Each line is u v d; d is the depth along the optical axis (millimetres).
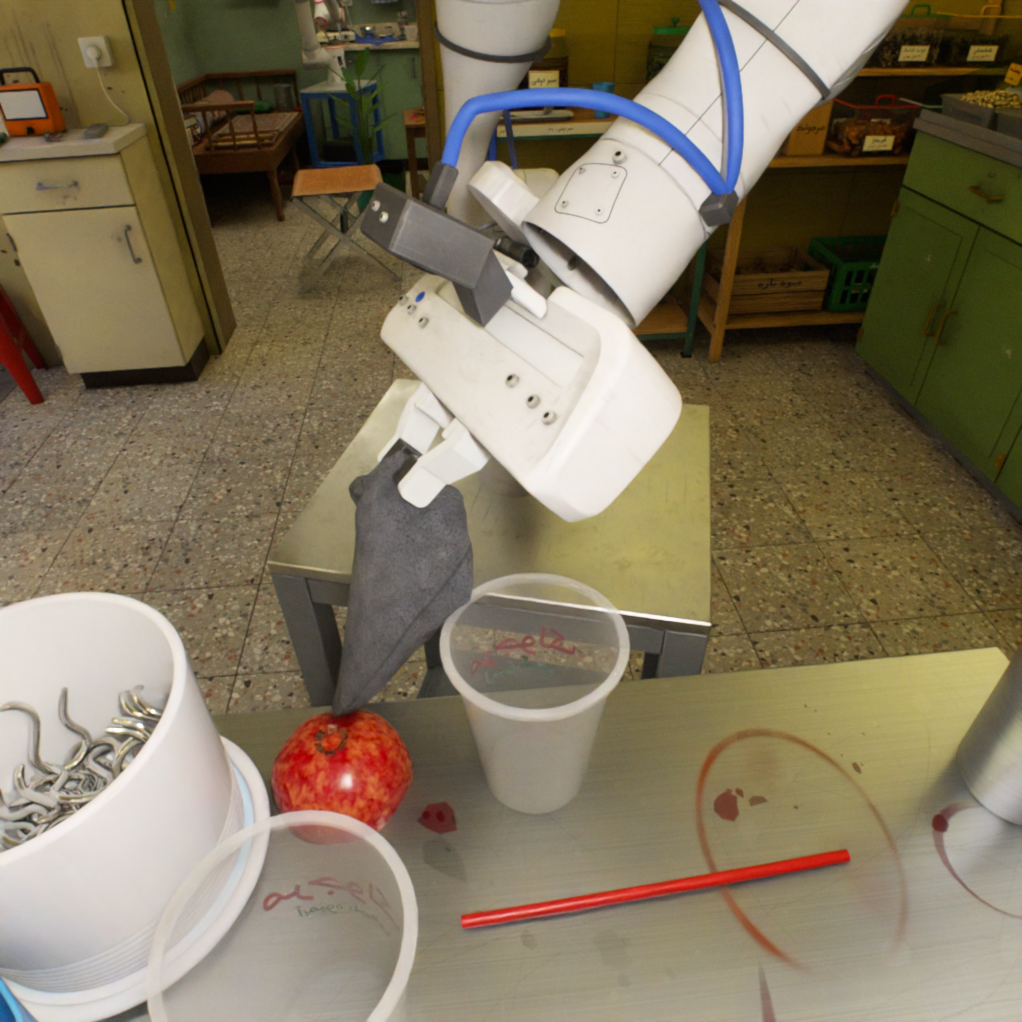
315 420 2503
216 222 4448
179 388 2716
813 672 482
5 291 2662
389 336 400
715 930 356
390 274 3493
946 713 453
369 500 355
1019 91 2077
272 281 3594
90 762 379
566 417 272
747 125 305
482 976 342
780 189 2802
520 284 319
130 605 356
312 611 755
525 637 415
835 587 1799
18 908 271
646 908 365
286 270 3716
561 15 2381
